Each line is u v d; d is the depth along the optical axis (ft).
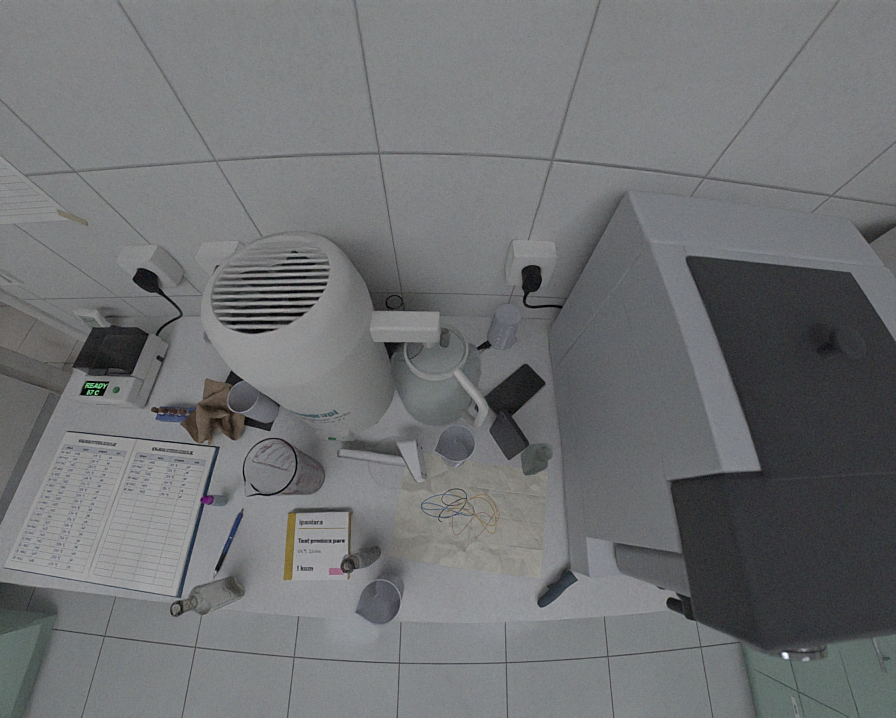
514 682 3.801
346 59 1.037
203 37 0.946
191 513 1.934
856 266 1.202
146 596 1.737
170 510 1.934
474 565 1.900
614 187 1.509
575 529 1.840
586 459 1.758
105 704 3.474
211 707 3.548
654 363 1.174
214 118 1.196
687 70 1.023
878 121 1.093
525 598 1.825
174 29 0.918
